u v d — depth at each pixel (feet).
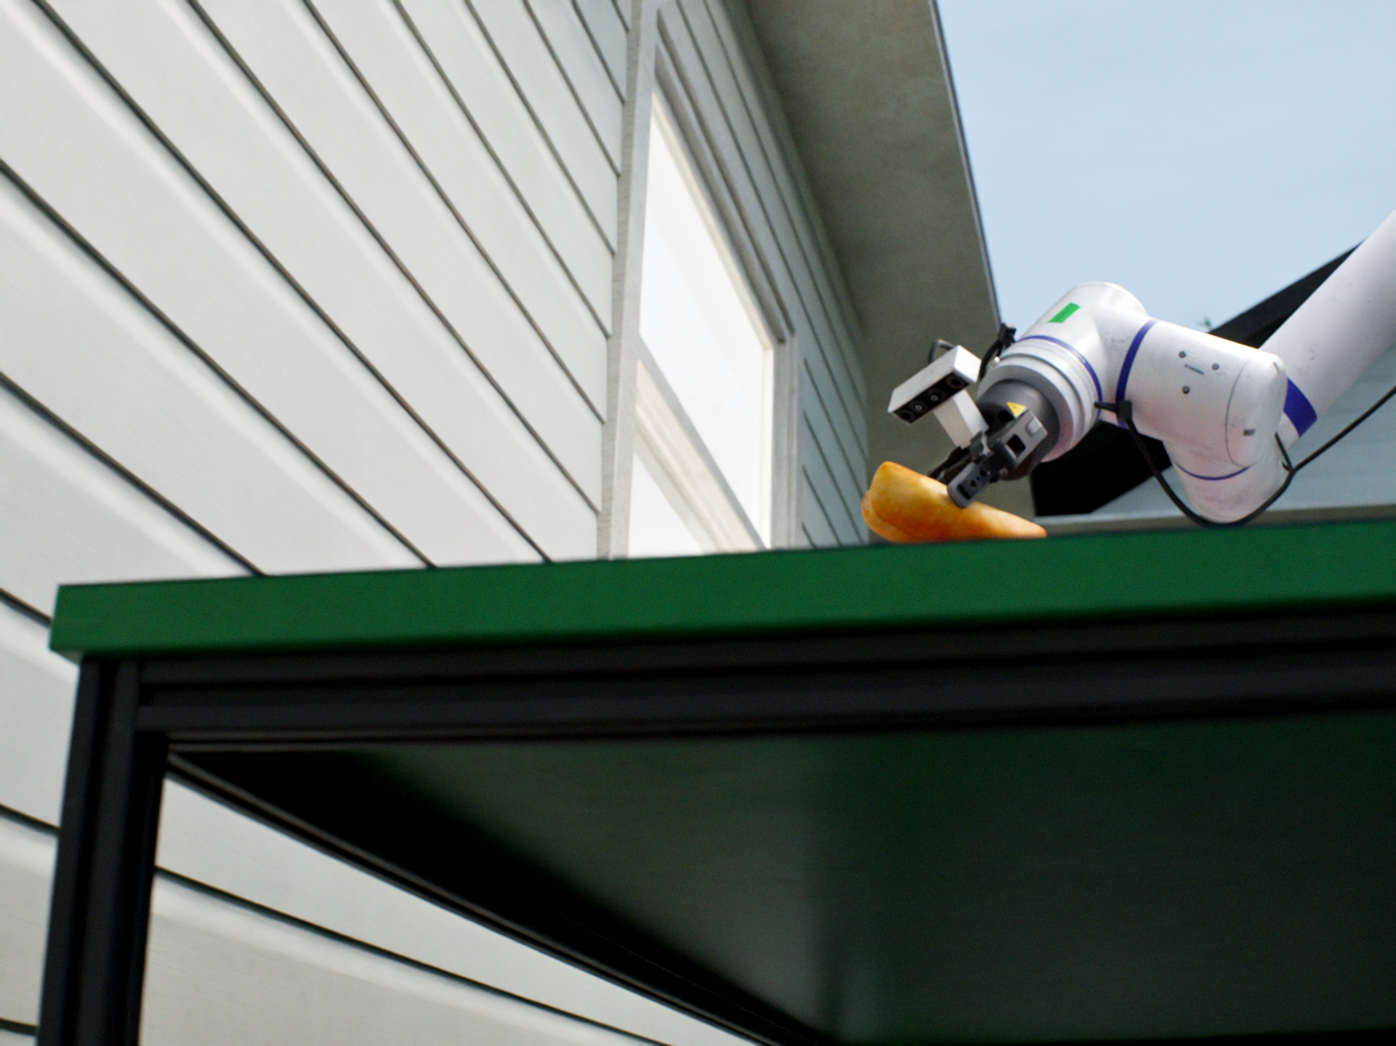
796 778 2.728
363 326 4.681
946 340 14.255
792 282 11.162
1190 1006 6.001
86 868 2.154
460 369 5.406
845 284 13.337
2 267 3.083
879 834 3.127
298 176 4.344
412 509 4.955
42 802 3.110
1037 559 1.972
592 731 2.082
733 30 9.786
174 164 3.739
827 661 2.019
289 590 2.166
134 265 3.536
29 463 3.158
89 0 3.373
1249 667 1.931
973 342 14.270
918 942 4.442
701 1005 5.201
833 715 1.996
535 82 6.230
